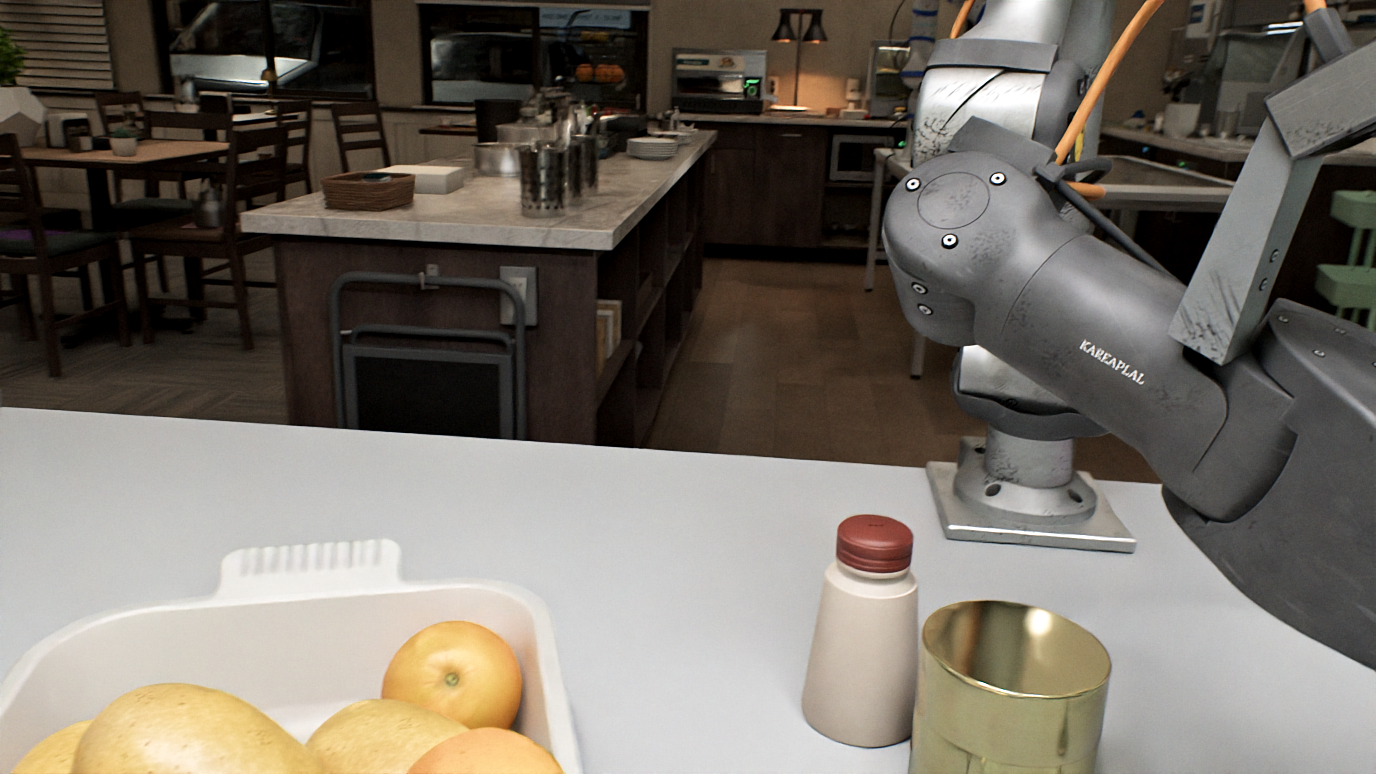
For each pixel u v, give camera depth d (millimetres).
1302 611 362
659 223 3325
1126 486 882
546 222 2085
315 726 521
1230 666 621
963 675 450
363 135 7043
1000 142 470
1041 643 476
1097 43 648
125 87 7108
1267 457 377
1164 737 553
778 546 752
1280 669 620
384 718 426
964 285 445
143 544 726
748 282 5819
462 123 6223
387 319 2147
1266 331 386
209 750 355
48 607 644
